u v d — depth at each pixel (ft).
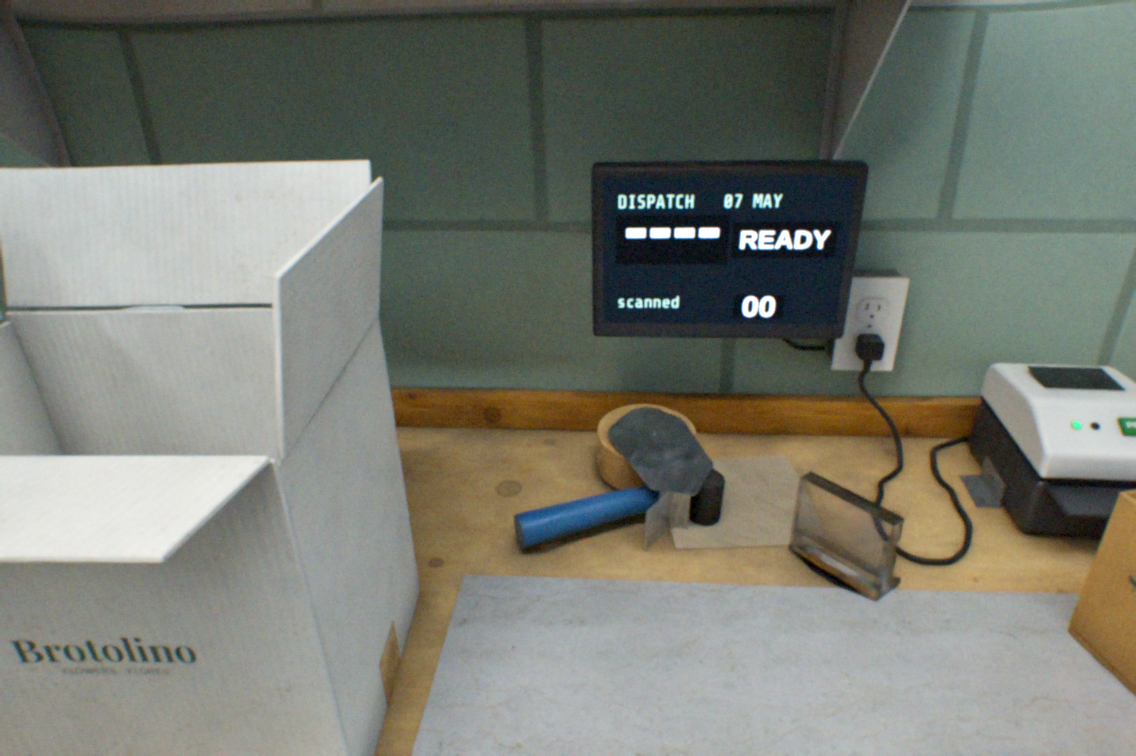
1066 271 2.873
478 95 2.740
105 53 2.762
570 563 2.531
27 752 1.716
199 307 3.214
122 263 1.976
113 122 2.877
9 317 1.997
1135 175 2.697
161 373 2.065
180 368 2.056
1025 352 3.035
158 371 2.062
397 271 3.076
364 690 1.839
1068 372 2.703
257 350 2.026
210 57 2.742
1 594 1.501
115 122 2.876
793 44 2.586
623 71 2.665
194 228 1.962
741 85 2.658
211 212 1.956
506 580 2.450
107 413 2.128
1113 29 2.500
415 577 2.363
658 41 2.613
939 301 2.966
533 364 3.225
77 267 1.980
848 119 2.473
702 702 2.024
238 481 1.224
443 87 2.736
